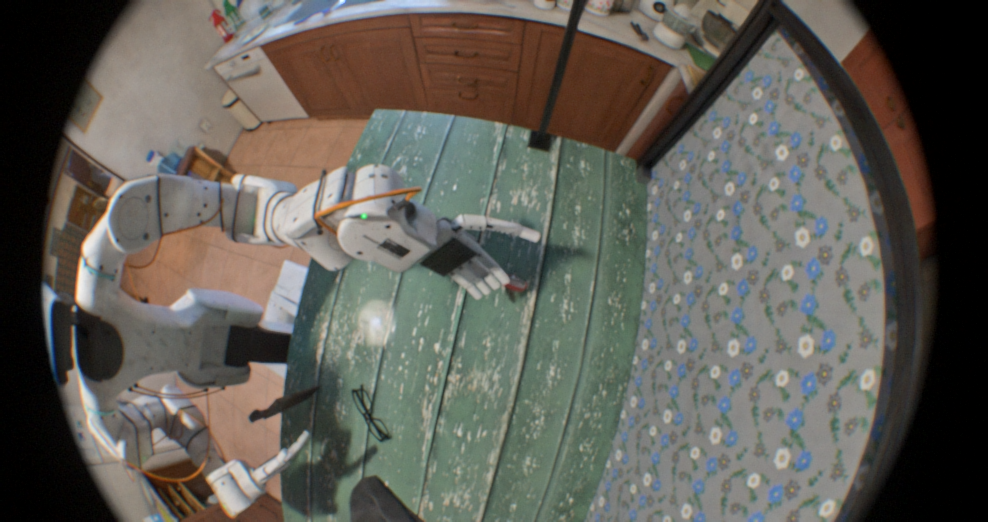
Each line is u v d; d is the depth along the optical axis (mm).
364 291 614
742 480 175
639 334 600
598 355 596
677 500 270
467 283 482
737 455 207
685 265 471
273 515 845
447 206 663
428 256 399
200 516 407
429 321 604
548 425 560
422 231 327
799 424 131
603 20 738
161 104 653
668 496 295
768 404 193
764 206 266
